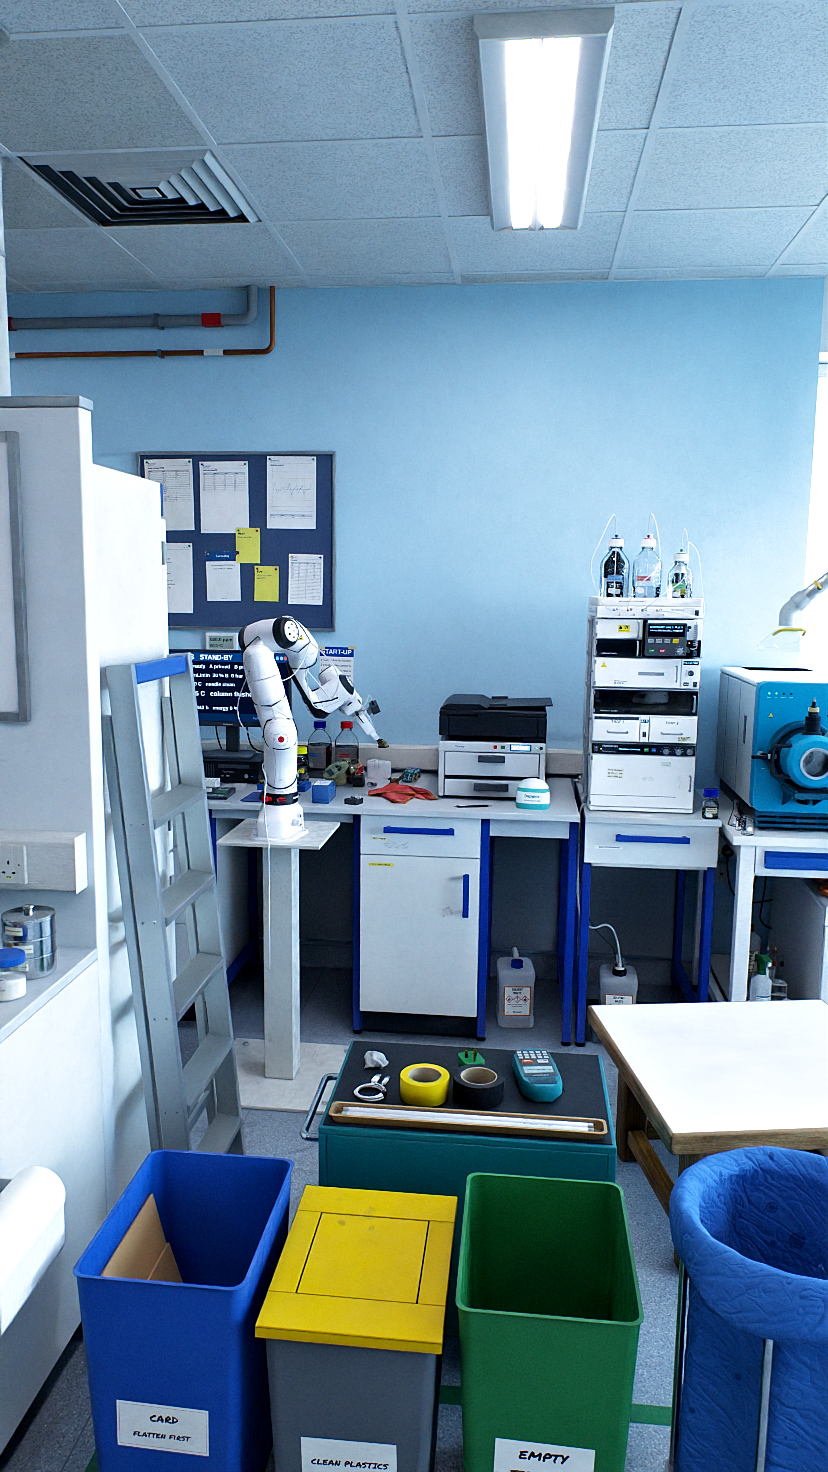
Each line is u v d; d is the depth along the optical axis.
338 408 4.214
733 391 4.034
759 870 3.466
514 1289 1.998
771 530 4.093
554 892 4.352
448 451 4.189
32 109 2.620
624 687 3.645
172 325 4.189
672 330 4.027
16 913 2.070
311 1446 1.689
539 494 4.174
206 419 4.280
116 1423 1.729
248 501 4.296
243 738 4.461
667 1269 2.556
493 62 2.272
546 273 3.942
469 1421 1.653
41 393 4.342
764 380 4.016
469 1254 1.906
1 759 2.197
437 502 4.224
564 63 2.279
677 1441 1.891
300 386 4.218
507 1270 1.996
